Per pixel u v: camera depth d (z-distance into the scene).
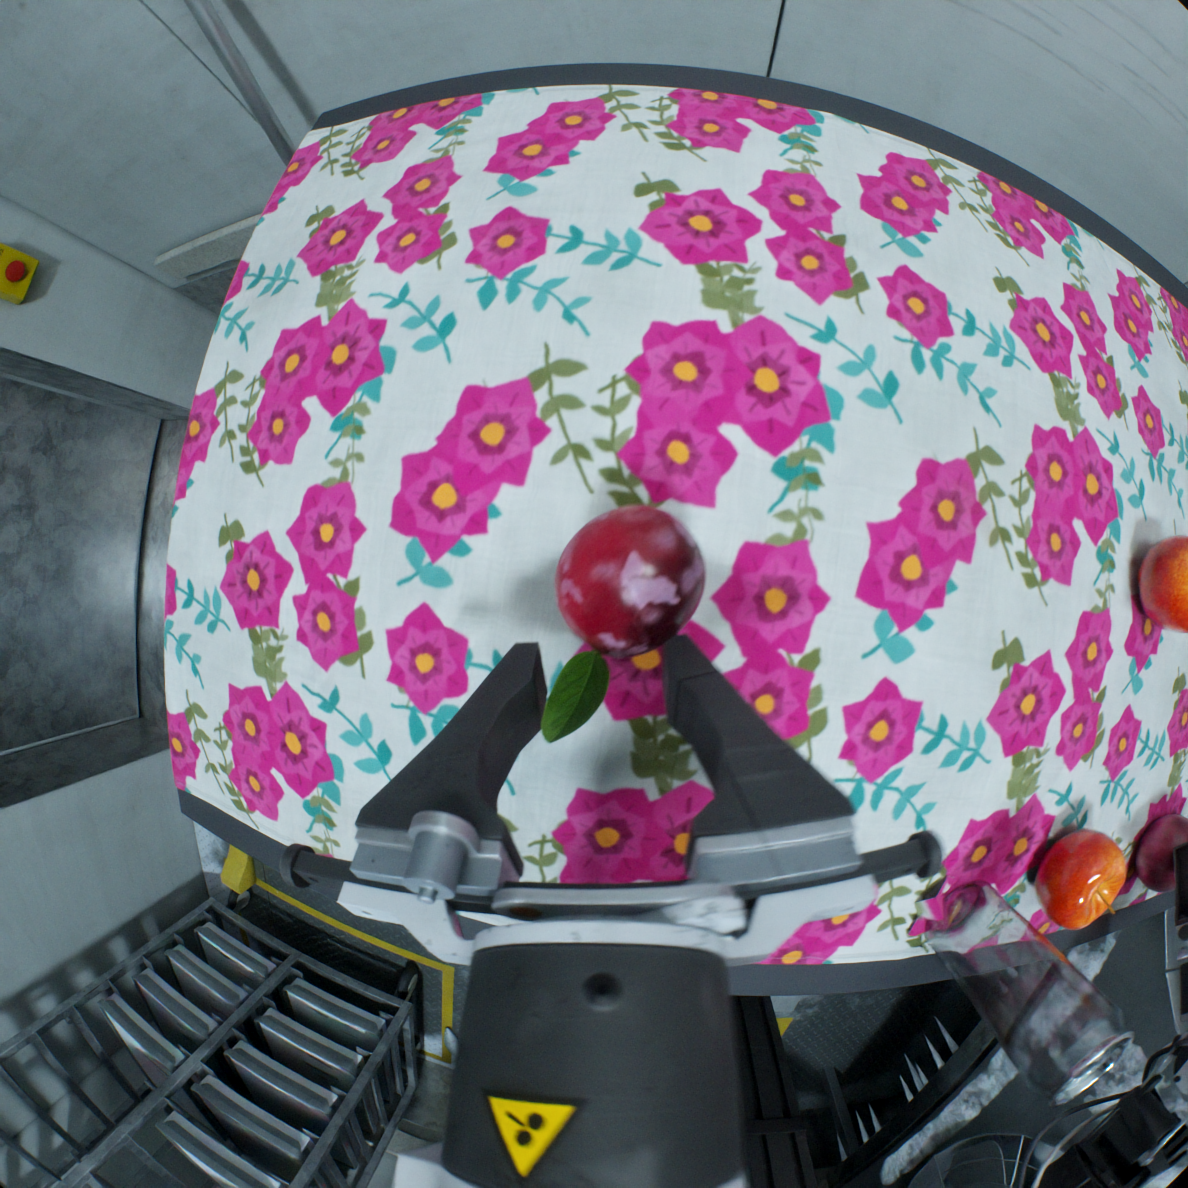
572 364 0.245
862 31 0.197
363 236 0.261
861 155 0.211
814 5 0.187
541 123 0.242
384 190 0.259
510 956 0.063
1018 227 0.194
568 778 0.252
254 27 0.199
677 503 0.240
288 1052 0.700
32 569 0.755
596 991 0.054
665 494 0.241
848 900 0.077
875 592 0.227
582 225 0.241
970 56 0.160
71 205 0.367
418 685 0.262
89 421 0.873
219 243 0.650
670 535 0.143
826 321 0.225
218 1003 0.732
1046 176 0.249
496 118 0.246
